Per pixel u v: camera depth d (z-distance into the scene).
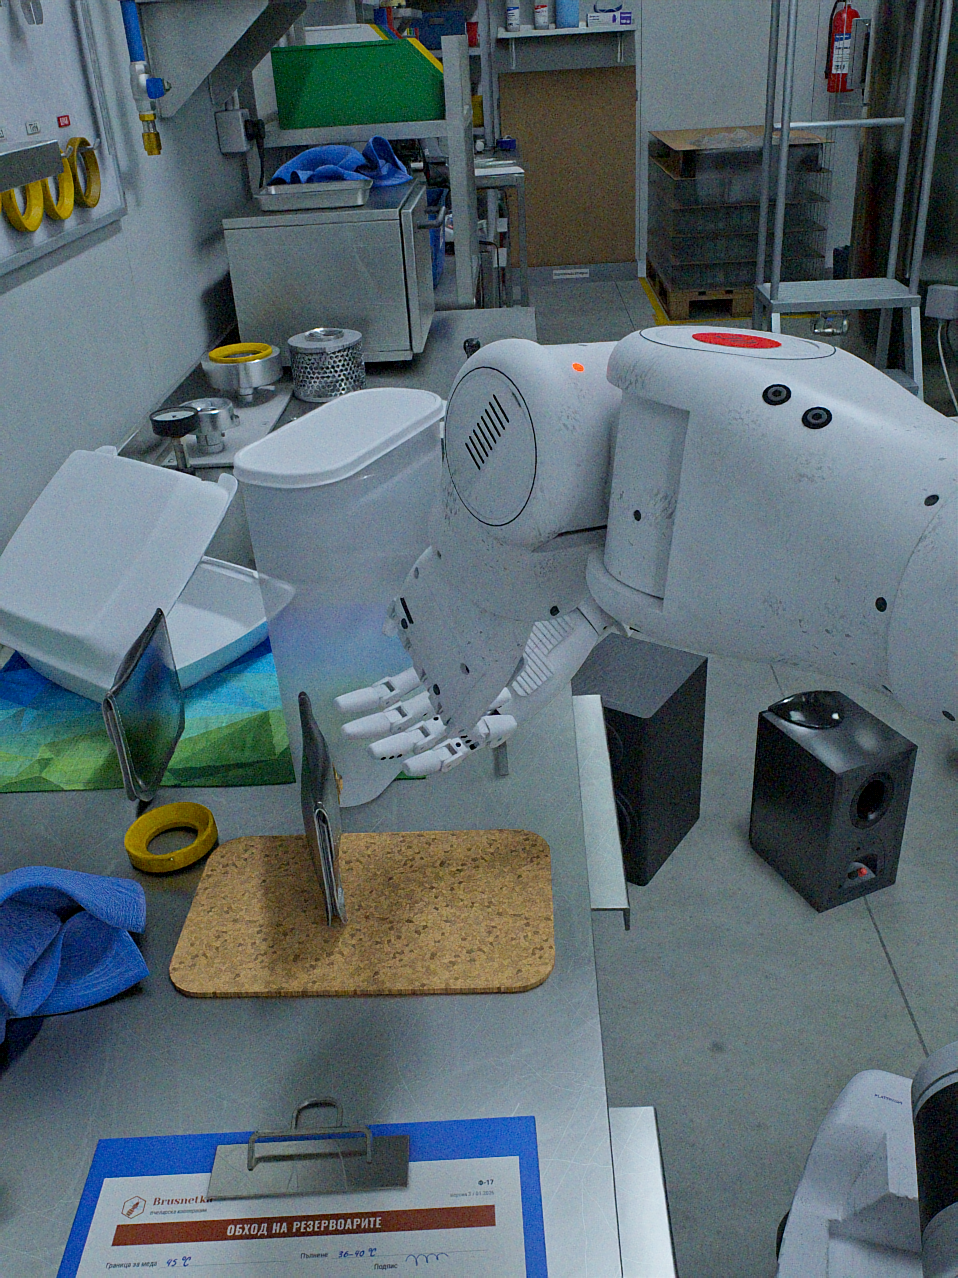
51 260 1.352
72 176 1.361
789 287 3.386
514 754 0.870
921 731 2.426
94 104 1.473
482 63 5.428
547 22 6.133
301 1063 0.618
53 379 1.347
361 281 1.897
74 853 0.792
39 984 0.649
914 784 2.262
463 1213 0.530
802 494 0.311
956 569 0.271
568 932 0.696
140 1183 0.553
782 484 0.315
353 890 0.736
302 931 0.704
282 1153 0.561
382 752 0.677
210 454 1.591
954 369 3.366
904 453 0.299
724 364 0.336
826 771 1.834
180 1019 0.651
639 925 1.955
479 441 0.419
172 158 1.841
